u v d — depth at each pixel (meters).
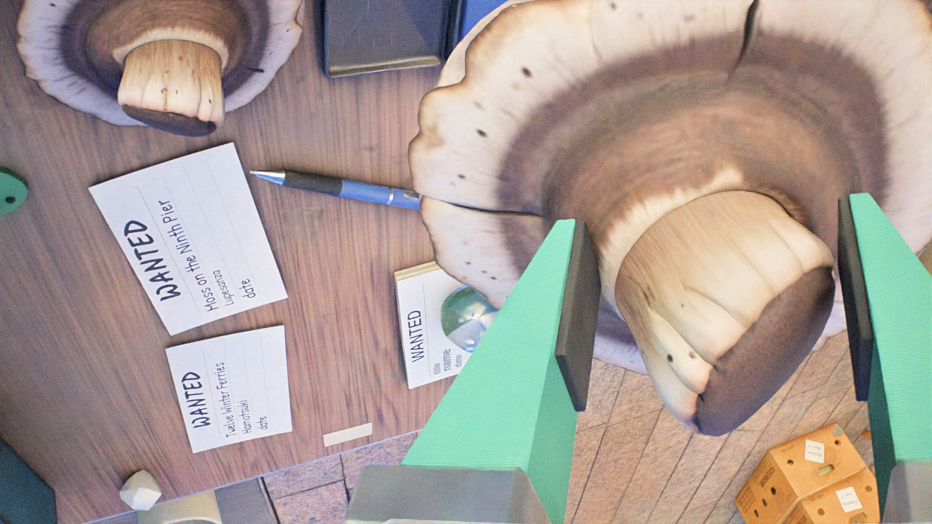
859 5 0.133
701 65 0.142
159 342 0.487
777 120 0.145
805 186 0.148
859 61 0.138
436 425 0.126
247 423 0.581
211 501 0.736
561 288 0.140
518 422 0.122
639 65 0.143
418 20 0.386
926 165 0.153
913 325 0.112
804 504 3.388
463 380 0.131
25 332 0.438
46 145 0.359
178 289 0.458
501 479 0.111
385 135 0.435
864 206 0.133
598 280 0.160
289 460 0.643
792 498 3.379
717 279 0.134
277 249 0.468
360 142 0.433
